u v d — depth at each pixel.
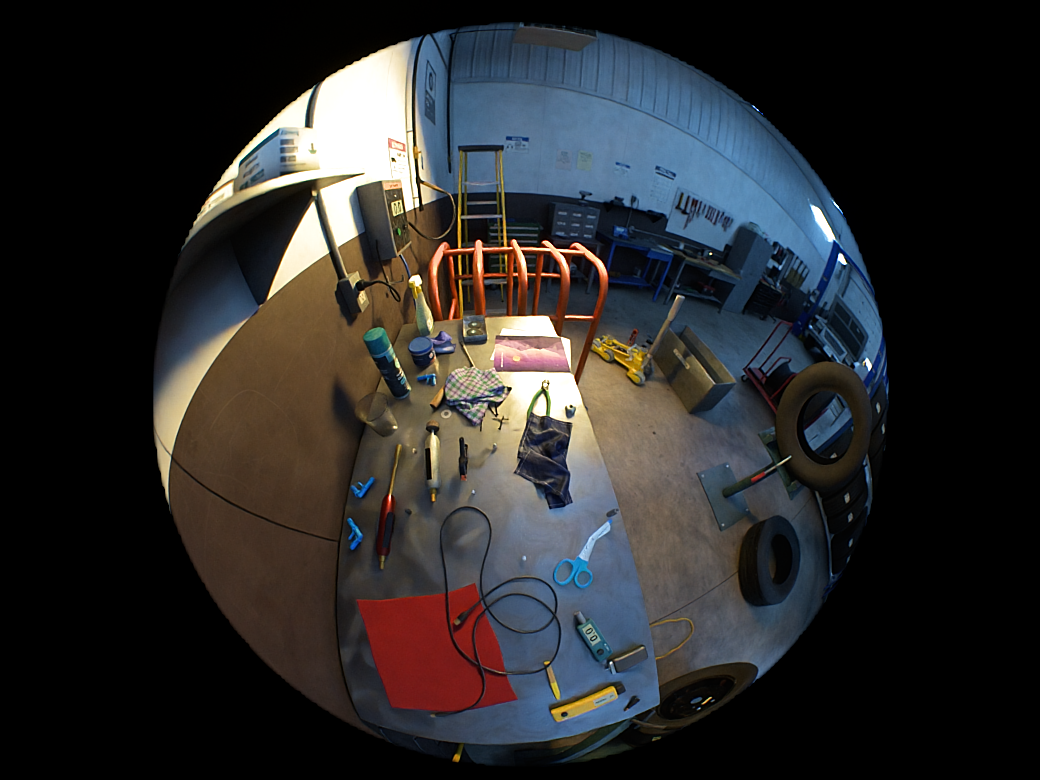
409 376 0.734
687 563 1.031
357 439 0.572
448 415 0.639
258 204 0.086
